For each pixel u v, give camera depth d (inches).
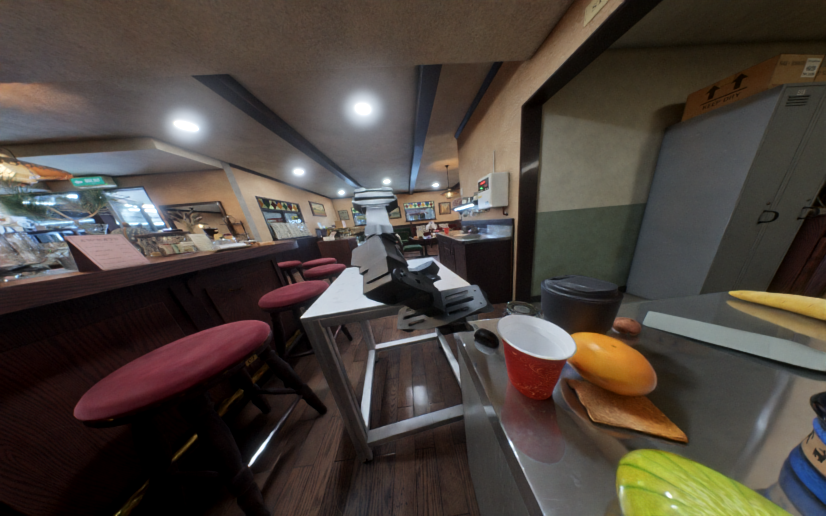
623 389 6.93
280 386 35.63
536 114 42.75
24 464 14.61
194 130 66.31
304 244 155.63
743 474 5.30
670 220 48.30
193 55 31.42
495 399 8.09
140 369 16.17
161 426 17.87
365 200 13.88
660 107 44.99
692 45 41.49
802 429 6.18
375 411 29.22
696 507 3.63
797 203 39.52
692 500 3.73
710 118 39.76
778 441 5.93
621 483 4.44
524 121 43.02
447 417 23.92
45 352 16.12
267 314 40.06
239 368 17.82
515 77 43.32
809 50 43.58
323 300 19.10
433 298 8.32
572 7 28.61
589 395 7.73
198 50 30.67
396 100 59.96
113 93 47.74
